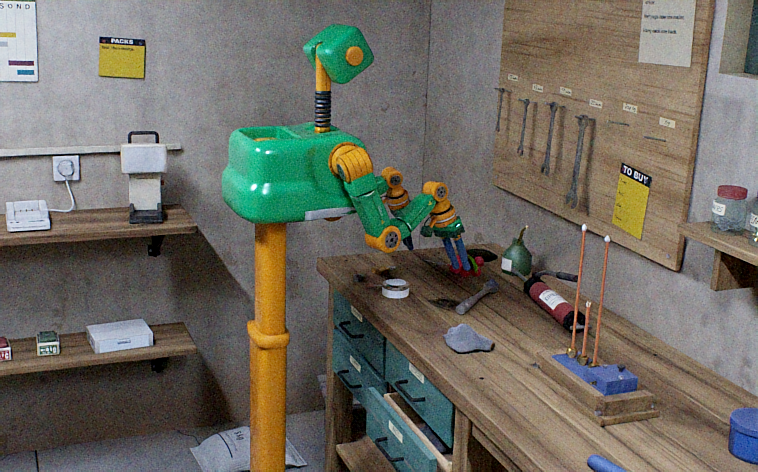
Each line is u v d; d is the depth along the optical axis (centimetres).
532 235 310.3
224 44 343.9
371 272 297.4
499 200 328.8
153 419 373.3
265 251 251.8
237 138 248.3
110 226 321.7
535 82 297.5
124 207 345.4
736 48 225.7
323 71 247.9
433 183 258.3
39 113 328.4
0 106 323.4
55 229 316.3
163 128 344.4
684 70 233.8
